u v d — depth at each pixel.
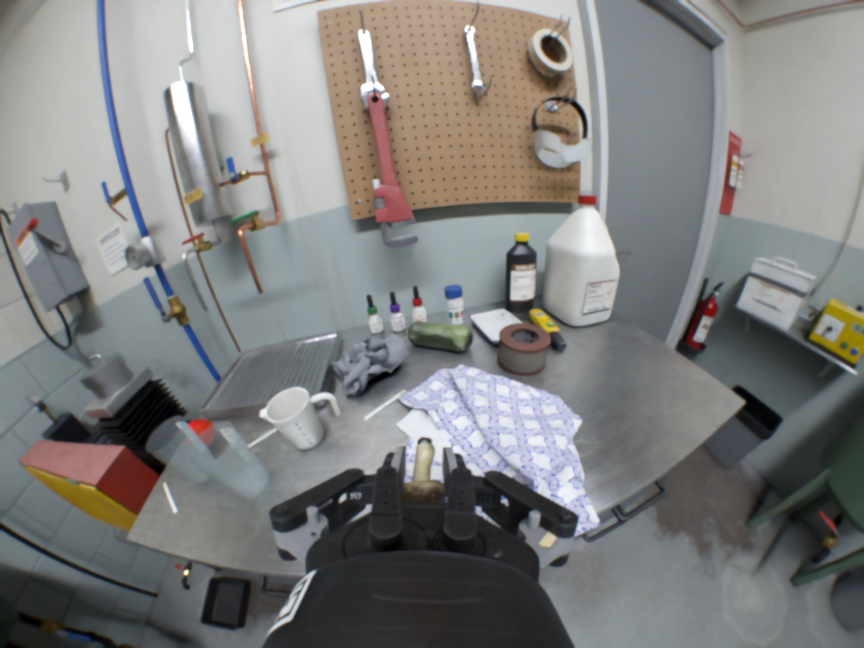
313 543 0.062
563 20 0.255
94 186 0.269
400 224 0.446
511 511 0.091
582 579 0.529
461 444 0.283
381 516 0.072
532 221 0.551
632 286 0.768
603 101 0.368
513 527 0.088
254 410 0.366
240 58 0.249
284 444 0.315
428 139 0.409
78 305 0.378
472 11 0.246
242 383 0.439
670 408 0.246
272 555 0.173
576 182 0.480
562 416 0.271
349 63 0.297
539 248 0.592
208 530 0.186
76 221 0.286
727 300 0.702
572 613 0.438
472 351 0.467
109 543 0.368
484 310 0.620
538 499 0.086
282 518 0.070
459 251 0.573
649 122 0.431
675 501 0.620
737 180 0.446
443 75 0.333
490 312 0.575
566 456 0.226
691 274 0.765
